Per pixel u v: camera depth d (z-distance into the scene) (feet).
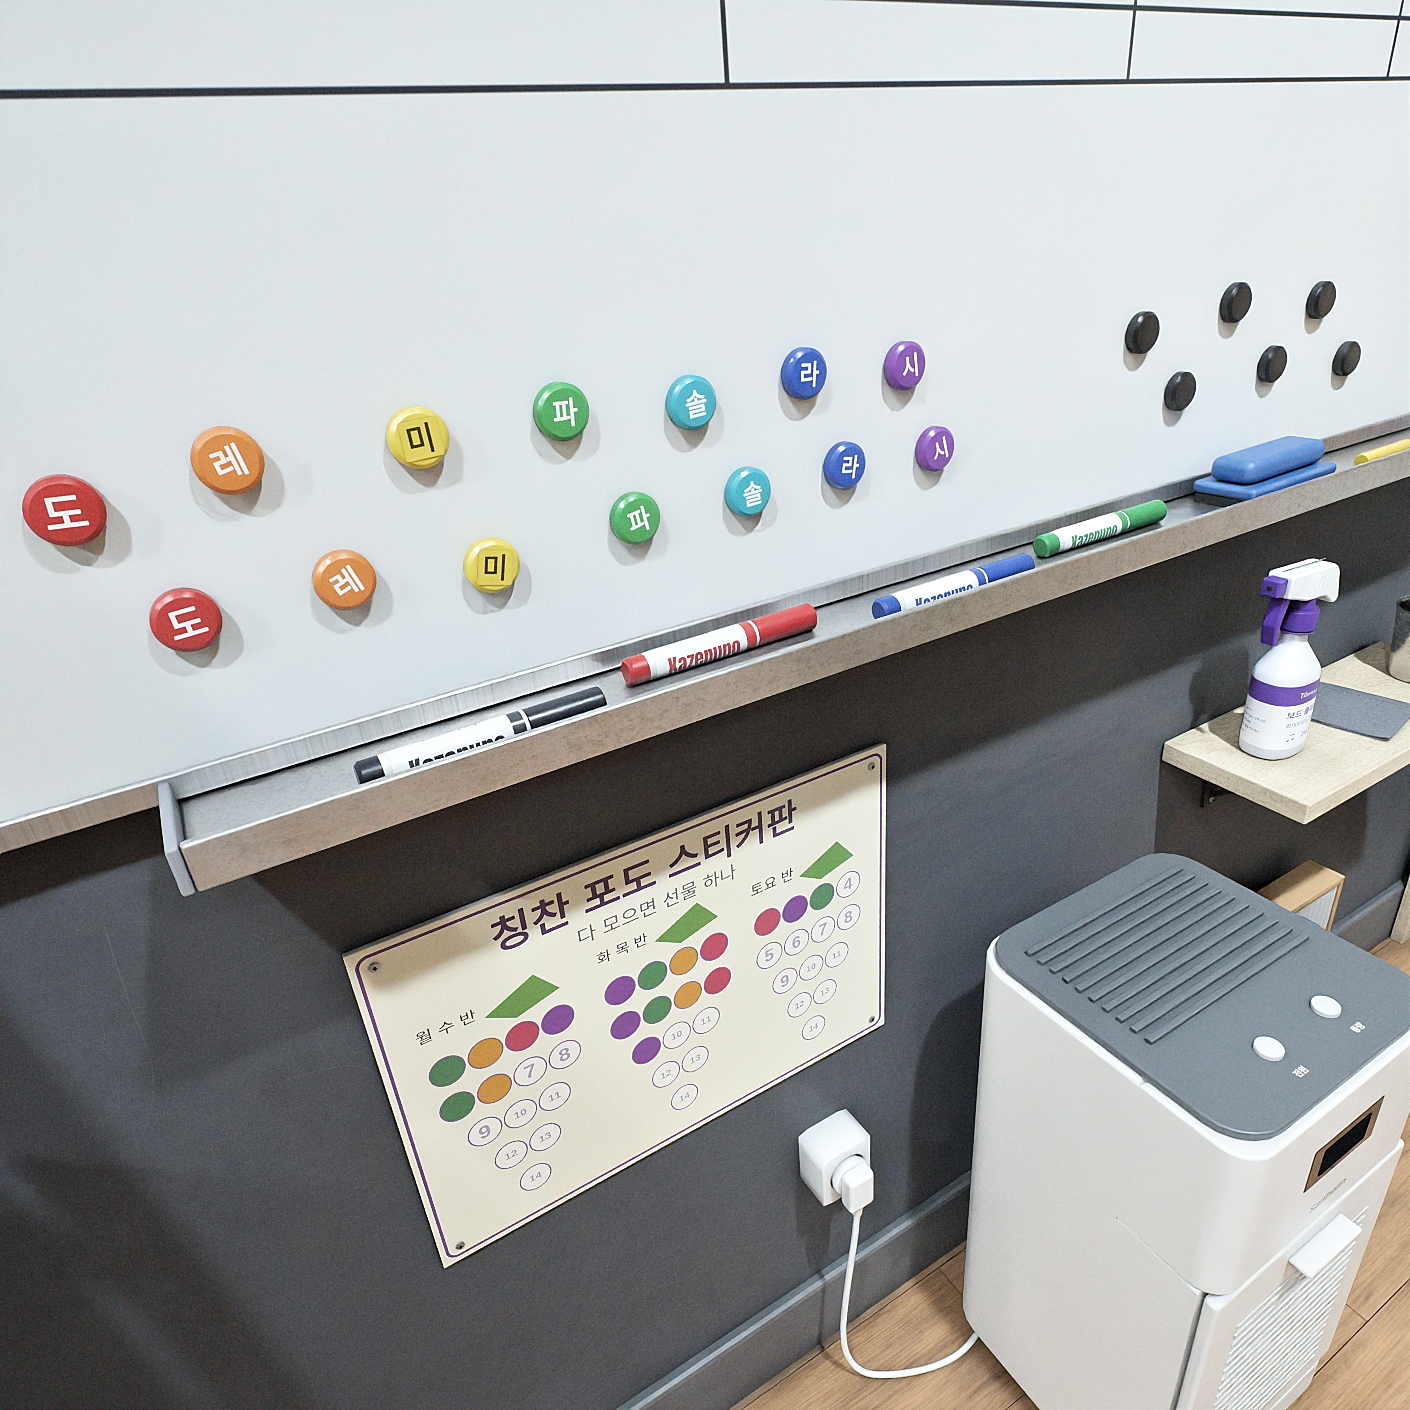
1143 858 2.971
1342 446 2.979
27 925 1.569
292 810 1.426
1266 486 2.499
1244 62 2.204
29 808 1.455
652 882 2.217
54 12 1.161
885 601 1.985
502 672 1.783
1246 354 2.589
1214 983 2.485
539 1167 2.358
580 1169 2.437
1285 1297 2.525
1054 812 3.004
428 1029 2.037
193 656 1.498
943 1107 3.297
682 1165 2.672
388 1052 2.005
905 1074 3.098
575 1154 2.408
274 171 1.331
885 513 2.128
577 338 1.633
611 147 1.551
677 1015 2.419
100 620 1.415
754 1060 2.643
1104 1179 2.468
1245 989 2.458
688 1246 2.821
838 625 2.023
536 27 1.434
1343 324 2.771
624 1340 2.823
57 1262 1.807
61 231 1.237
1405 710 3.213
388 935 1.926
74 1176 1.764
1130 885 2.860
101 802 1.494
